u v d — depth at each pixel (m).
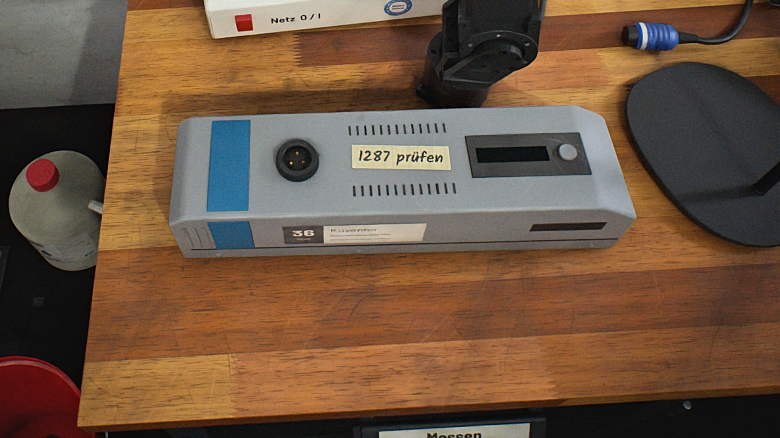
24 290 1.393
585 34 0.695
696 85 0.641
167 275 0.570
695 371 0.508
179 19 0.732
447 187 0.512
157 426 0.519
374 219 0.509
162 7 0.743
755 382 0.502
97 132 1.605
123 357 0.533
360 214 0.504
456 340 0.529
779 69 0.659
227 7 0.667
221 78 0.684
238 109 0.662
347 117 0.552
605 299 0.541
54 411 1.241
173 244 0.585
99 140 1.592
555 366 0.515
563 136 0.531
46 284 1.398
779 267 0.550
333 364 0.523
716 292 0.541
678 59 0.671
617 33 0.694
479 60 0.559
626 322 0.531
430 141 0.535
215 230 0.521
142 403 0.513
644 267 0.555
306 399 0.510
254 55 0.699
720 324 0.526
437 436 0.578
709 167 0.592
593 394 0.502
